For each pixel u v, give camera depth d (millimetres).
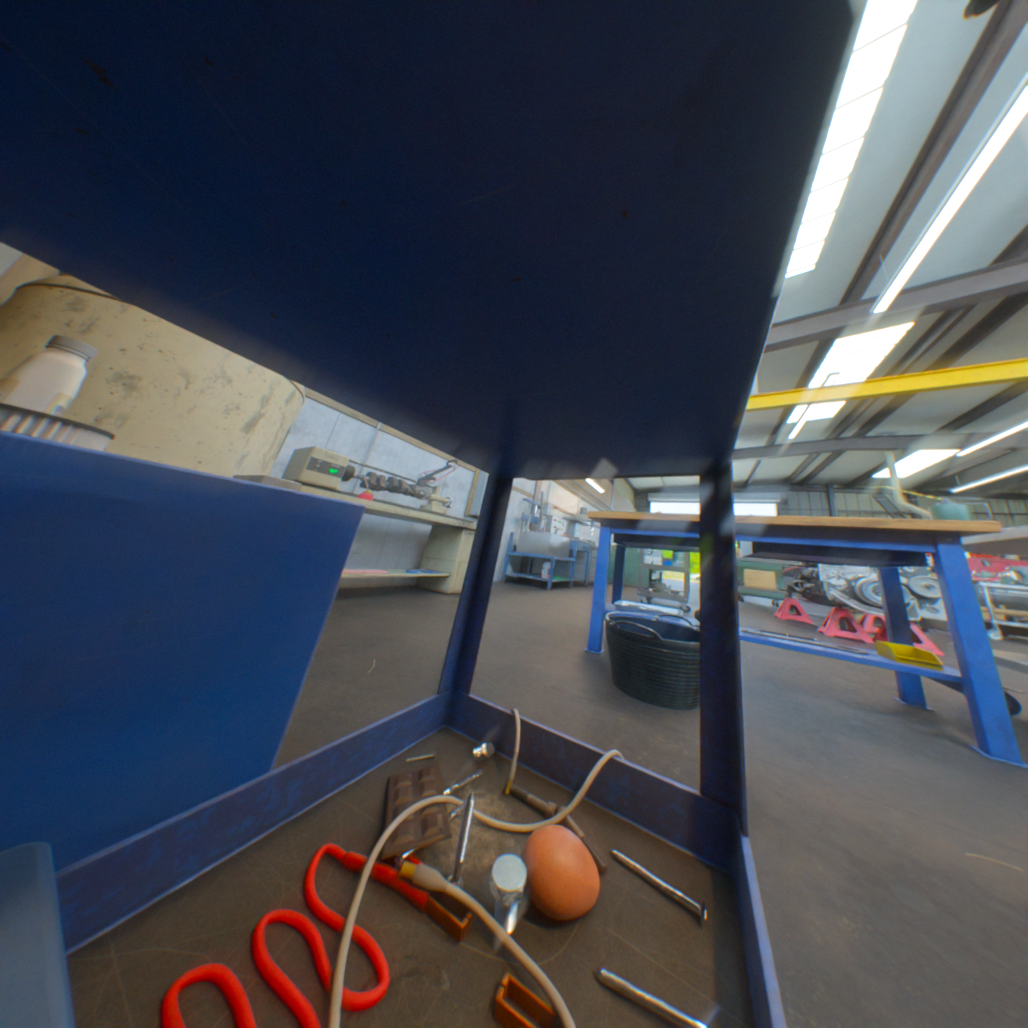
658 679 913
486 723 484
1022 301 3549
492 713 485
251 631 414
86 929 213
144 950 212
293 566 458
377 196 138
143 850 235
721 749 350
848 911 388
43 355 429
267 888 256
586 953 236
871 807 580
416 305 199
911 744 845
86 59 106
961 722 1039
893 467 6776
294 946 222
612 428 349
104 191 149
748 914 251
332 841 300
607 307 184
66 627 293
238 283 198
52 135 129
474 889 272
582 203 132
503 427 380
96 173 142
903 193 2767
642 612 1412
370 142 120
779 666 1478
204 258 181
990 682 862
